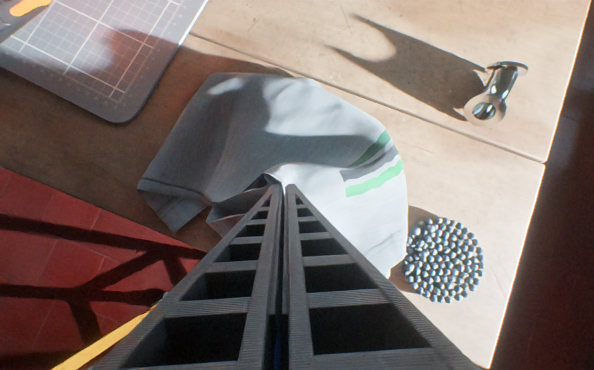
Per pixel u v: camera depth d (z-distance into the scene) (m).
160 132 0.230
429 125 0.230
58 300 0.958
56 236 0.989
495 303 0.210
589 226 0.983
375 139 0.198
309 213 0.084
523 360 0.922
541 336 0.933
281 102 0.199
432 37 0.241
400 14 0.244
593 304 0.946
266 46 0.241
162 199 0.219
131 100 0.231
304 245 0.064
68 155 0.228
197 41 0.242
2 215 1.001
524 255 0.970
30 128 0.232
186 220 0.215
